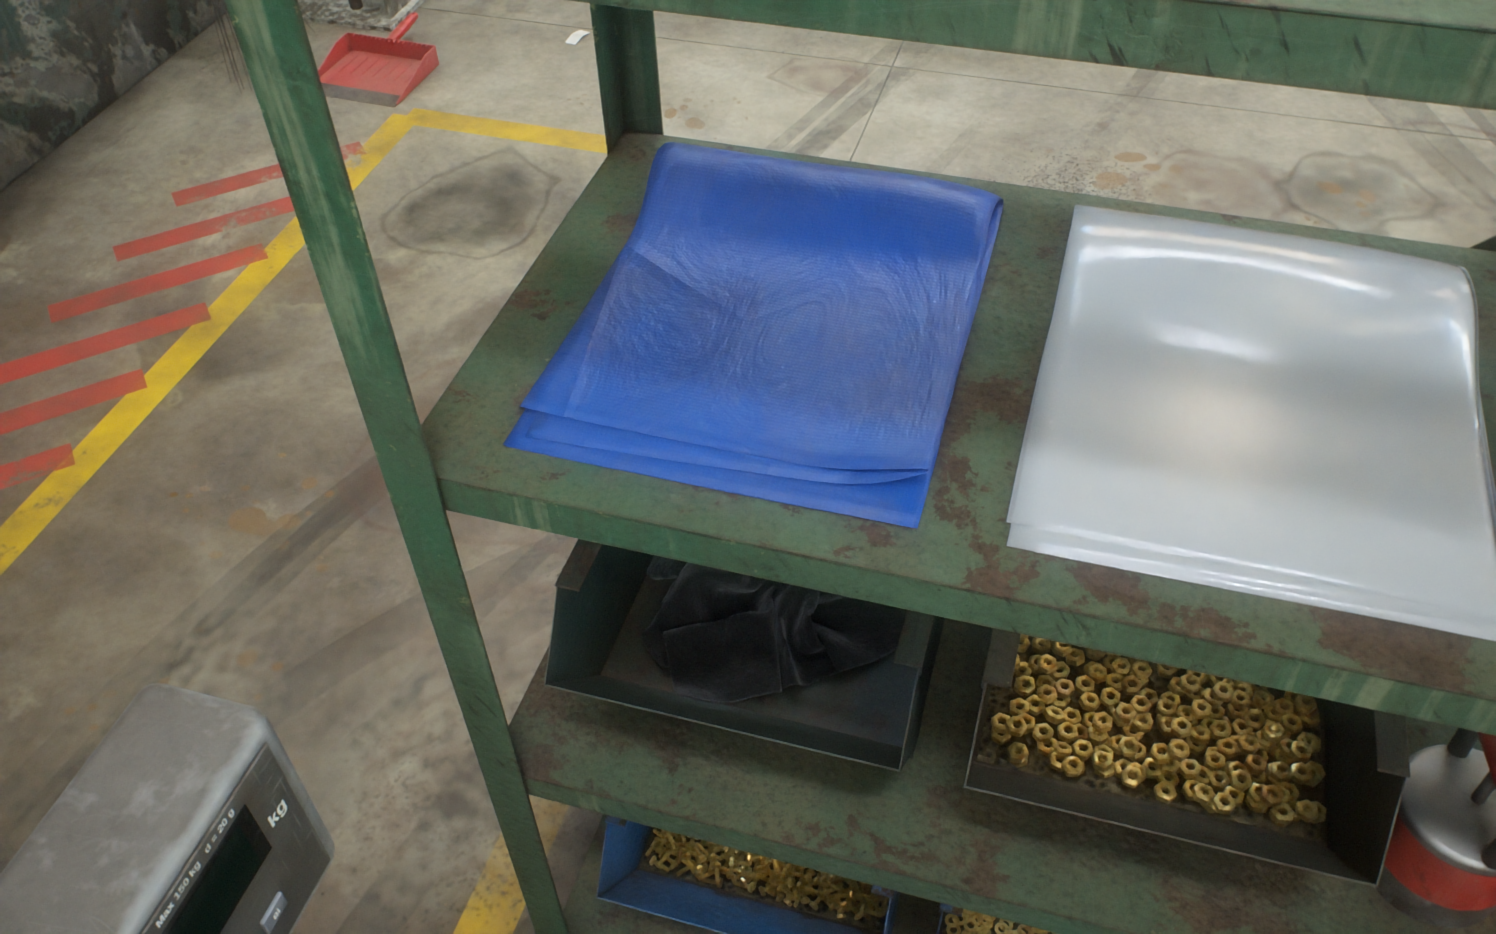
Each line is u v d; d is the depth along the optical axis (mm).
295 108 650
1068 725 1097
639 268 999
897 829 1073
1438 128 2776
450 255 2511
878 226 1002
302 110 650
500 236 2554
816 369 911
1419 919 1005
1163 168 2685
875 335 936
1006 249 1014
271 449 2131
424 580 930
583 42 3128
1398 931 1003
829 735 1078
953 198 999
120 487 2074
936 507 818
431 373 2261
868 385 897
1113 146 2750
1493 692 711
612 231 1041
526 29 3182
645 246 1019
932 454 830
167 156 2789
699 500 826
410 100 2943
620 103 1133
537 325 957
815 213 1013
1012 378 905
